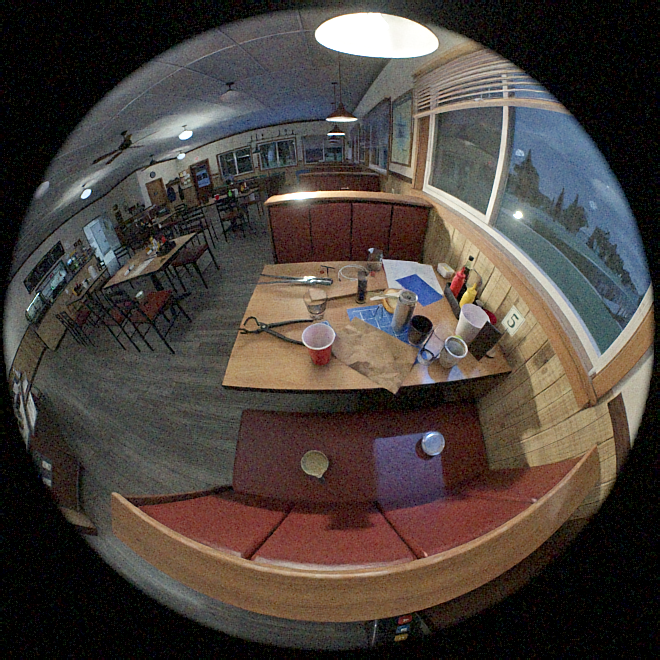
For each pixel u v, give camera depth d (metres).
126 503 0.127
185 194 6.229
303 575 0.115
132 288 2.559
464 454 0.637
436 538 0.190
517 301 0.555
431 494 0.486
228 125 3.238
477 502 0.285
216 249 3.020
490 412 0.686
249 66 0.676
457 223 0.888
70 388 1.100
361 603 0.071
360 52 0.156
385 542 0.224
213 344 1.657
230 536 0.210
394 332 0.728
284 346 0.706
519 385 0.529
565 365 0.306
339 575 0.117
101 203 3.107
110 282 1.315
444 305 0.823
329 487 0.615
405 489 0.583
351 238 1.366
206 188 6.322
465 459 0.621
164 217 3.209
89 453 0.690
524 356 0.518
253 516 0.348
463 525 0.202
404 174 1.490
